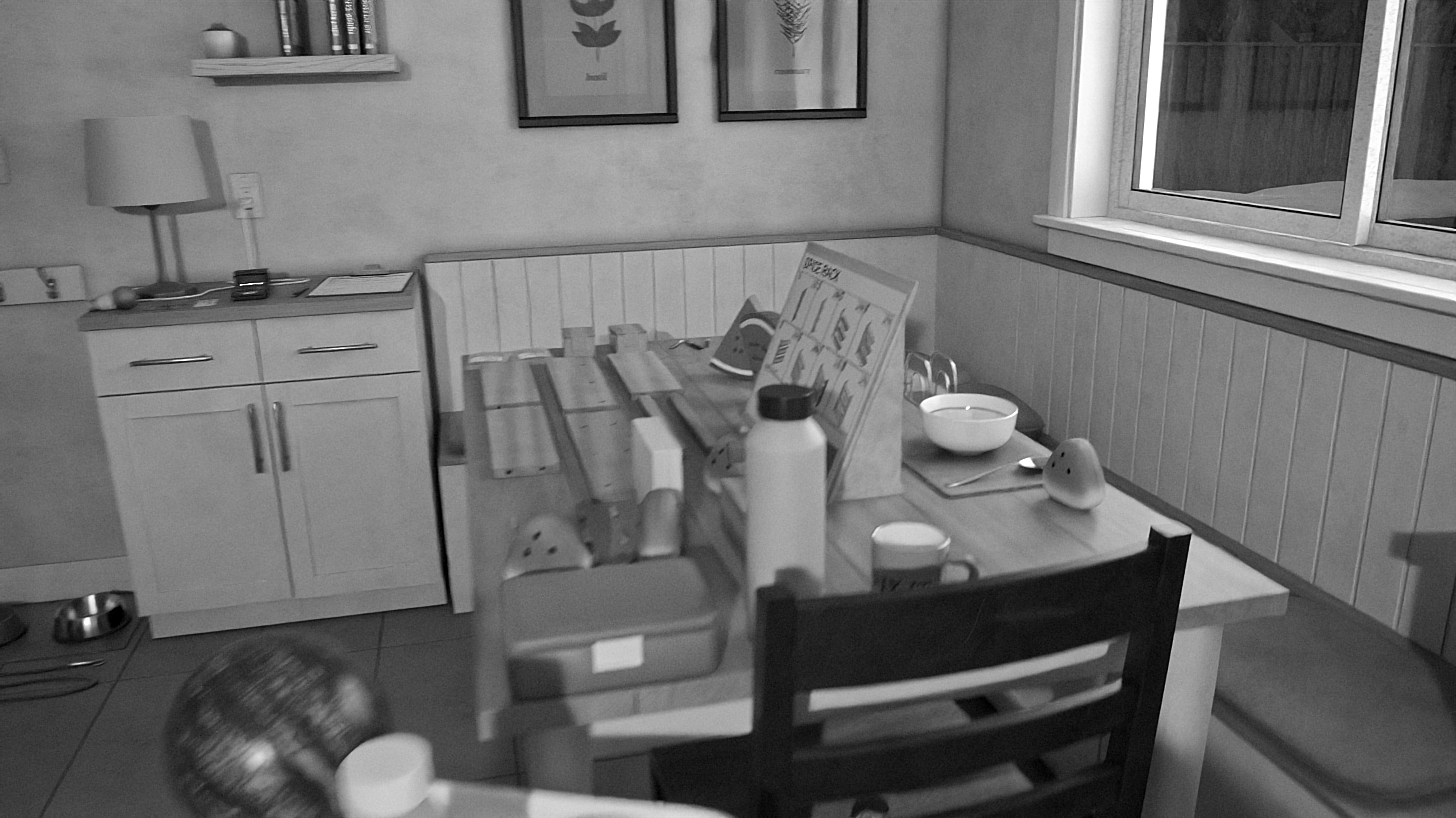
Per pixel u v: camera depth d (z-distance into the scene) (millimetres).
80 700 2408
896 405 1469
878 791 1331
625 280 3037
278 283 2704
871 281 1506
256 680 760
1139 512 1418
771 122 3041
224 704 748
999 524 1391
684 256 3059
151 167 2440
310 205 2808
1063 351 2589
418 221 2884
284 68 2526
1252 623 1647
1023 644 945
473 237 2930
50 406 2785
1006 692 2157
